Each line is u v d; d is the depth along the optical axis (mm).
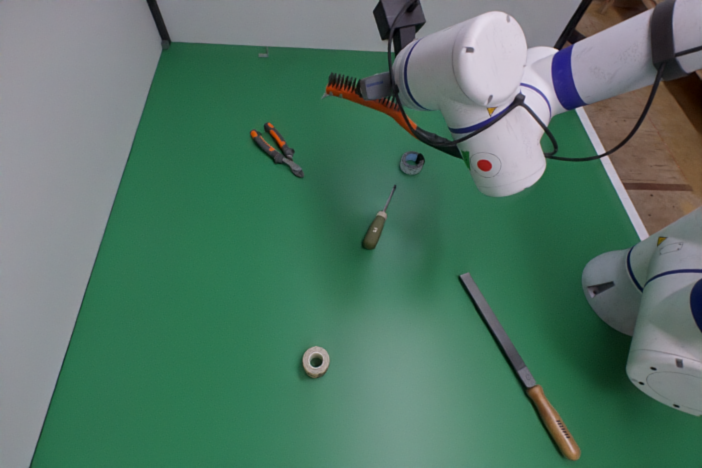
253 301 740
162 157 898
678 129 2234
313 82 1079
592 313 791
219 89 1031
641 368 548
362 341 720
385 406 666
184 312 718
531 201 929
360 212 868
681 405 560
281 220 839
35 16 595
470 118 449
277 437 627
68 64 674
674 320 517
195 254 780
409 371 699
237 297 741
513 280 814
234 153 923
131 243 779
